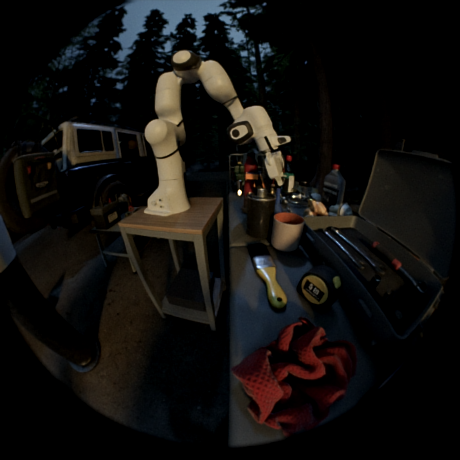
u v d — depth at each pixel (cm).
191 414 22.0
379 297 12.6
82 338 38.6
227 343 65.2
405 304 8.1
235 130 47.6
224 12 185.2
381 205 26.6
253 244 35.4
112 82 525.5
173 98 43.2
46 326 18.7
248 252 34.7
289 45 223.6
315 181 392.5
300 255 31.7
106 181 180.3
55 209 78.8
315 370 7.0
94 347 42.9
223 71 38.7
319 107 295.9
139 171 266.1
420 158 11.4
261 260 29.3
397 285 12.4
